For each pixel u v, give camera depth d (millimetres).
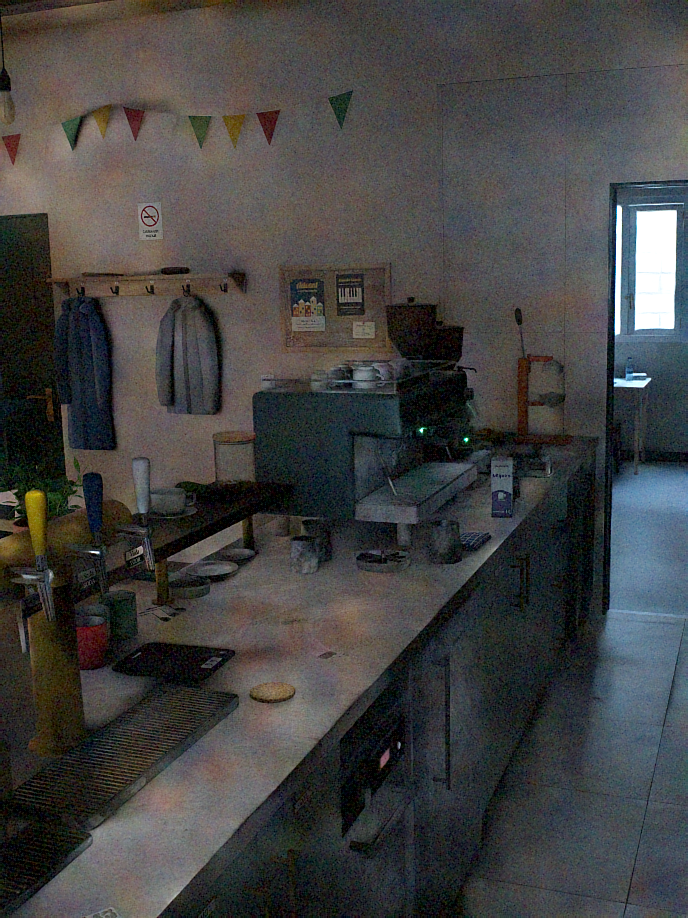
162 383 5821
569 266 5025
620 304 9228
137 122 5672
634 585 5728
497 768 3314
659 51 4714
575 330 5067
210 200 5632
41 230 6045
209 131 5564
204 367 5719
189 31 5505
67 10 5425
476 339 5250
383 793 2348
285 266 5522
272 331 5637
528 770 3645
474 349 5262
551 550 4065
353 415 3117
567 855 3105
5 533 6525
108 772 1704
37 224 6048
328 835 1953
